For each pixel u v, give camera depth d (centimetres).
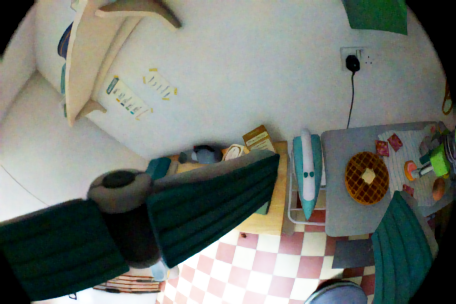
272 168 5.8
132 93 63.2
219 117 68.4
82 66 27.0
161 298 117.5
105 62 43.2
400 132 22.8
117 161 126.4
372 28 10.0
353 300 26.9
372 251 48.9
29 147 42.4
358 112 39.7
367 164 29.1
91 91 60.4
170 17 28.2
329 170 38.4
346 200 30.6
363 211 25.4
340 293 37.4
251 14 26.3
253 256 107.9
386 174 23.4
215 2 24.6
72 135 85.0
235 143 84.6
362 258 52.2
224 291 98.4
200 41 37.0
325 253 76.0
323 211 95.6
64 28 19.6
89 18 11.3
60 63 39.4
